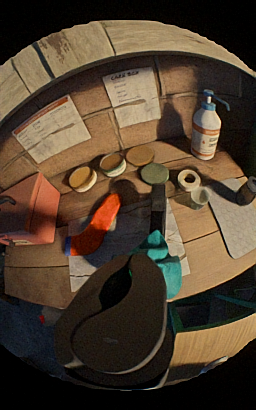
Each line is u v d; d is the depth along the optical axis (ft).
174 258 0.848
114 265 0.381
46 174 1.900
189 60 0.704
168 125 1.530
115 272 0.342
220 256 0.886
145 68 0.848
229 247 0.878
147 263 0.369
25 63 0.195
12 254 1.446
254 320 0.441
